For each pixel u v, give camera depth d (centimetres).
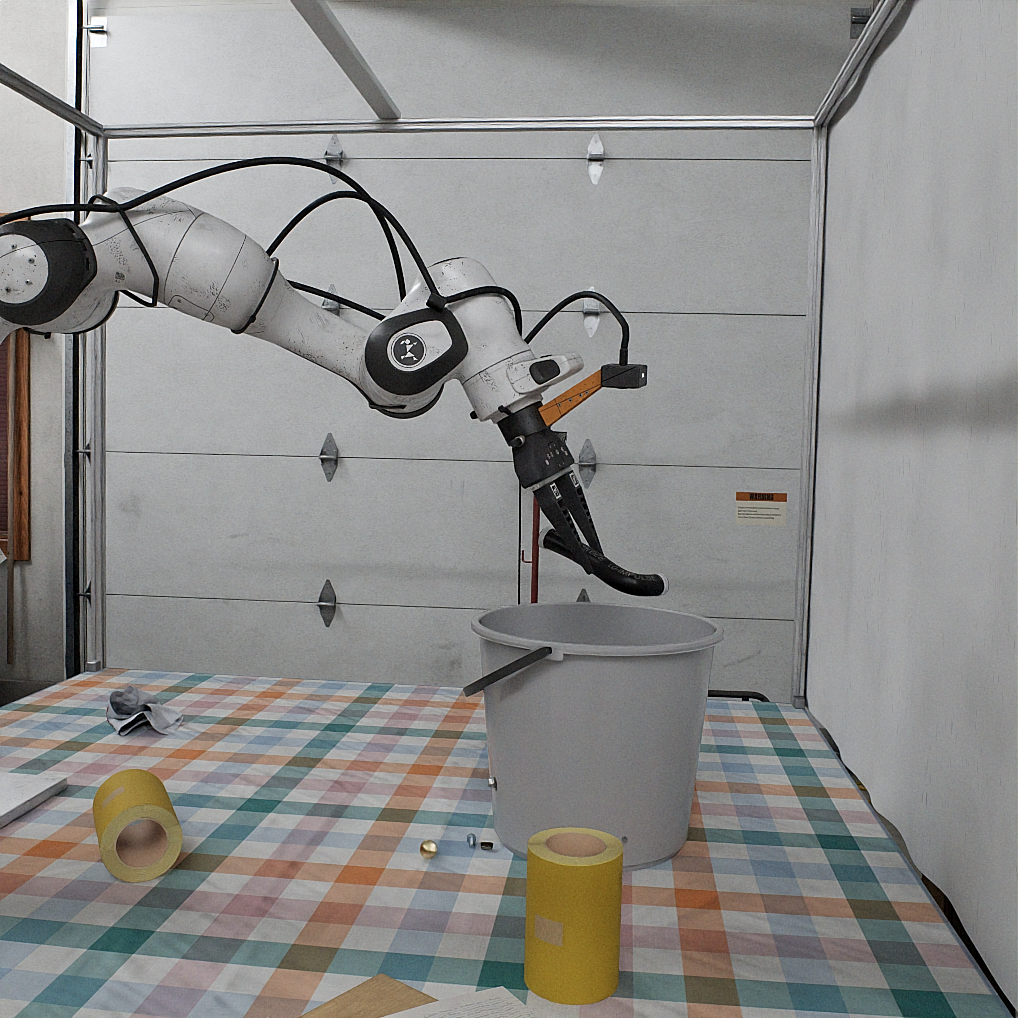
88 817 114.3
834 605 156.2
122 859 97.8
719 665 405.8
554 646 99.3
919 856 105.3
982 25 94.5
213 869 101.6
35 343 427.6
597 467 405.0
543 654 98.6
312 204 111.7
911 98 117.3
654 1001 79.2
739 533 402.0
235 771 132.0
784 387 397.1
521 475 107.9
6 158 423.8
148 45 409.6
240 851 106.4
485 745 146.6
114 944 85.7
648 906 96.0
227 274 104.7
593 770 101.1
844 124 156.2
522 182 400.6
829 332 163.2
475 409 112.4
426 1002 77.6
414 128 174.3
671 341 399.6
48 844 106.3
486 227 402.8
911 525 115.4
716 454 400.9
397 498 412.4
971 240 96.8
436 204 403.9
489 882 100.5
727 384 398.8
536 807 103.8
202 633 422.7
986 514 91.2
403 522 412.8
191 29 407.7
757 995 80.3
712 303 397.4
